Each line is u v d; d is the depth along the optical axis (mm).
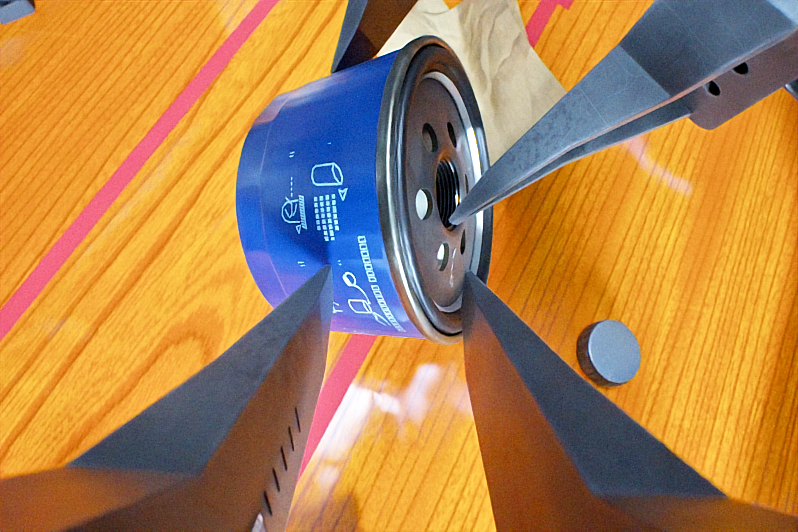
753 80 91
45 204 322
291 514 263
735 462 279
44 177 329
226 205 326
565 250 322
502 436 71
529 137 106
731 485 275
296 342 73
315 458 274
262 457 62
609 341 282
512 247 321
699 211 335
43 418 276
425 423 282
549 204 333
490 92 343
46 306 298
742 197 340
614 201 336
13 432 273
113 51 367
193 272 309
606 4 398
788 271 321
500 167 110
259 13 383
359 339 297
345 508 265
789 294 316
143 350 291
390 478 271
